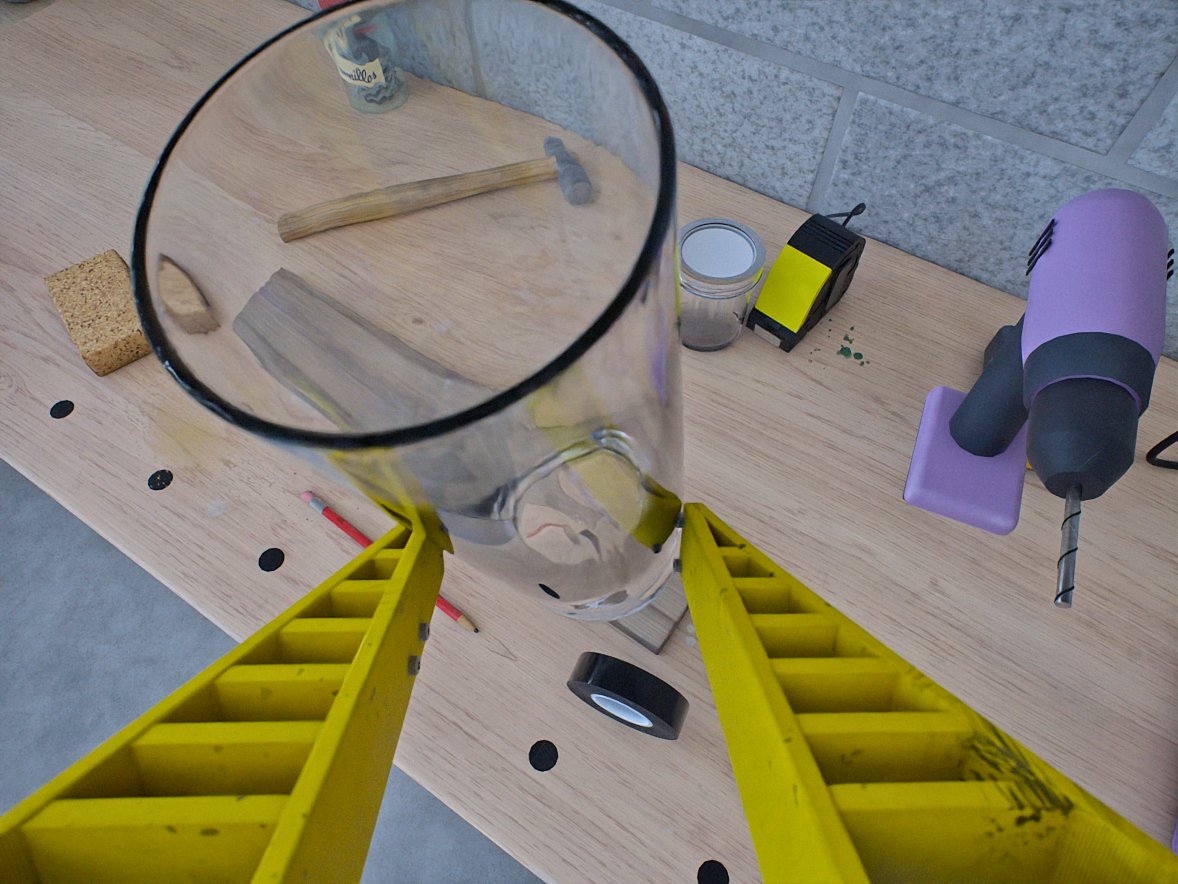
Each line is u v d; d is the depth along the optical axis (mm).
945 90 559
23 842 72
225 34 868
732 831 429
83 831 72
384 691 102
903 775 88
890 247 677
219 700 94
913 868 78
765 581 119
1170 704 465
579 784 443
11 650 1374
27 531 1501
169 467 561
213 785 84
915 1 525
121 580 1444
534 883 1172
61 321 638
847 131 627
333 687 94
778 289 588
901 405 585
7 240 690
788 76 620
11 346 624
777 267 582
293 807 73
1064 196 566
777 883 84
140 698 1326
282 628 104
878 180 643
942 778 88
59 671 1353
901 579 509
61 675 1349
